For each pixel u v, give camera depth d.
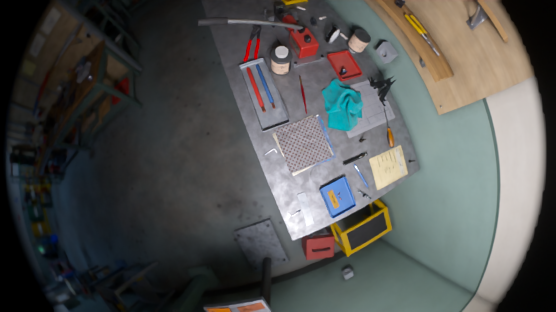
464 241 0.355
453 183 0.451
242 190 1.545
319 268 1.343
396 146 0.679
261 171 1.562
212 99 1.626
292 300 1.017
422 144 0.614
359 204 0.655
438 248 0.552
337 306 0.781
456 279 0.336
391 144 0.654
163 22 1.763
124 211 1.504
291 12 0.691
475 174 0.317
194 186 1.545
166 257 1.462
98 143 1.583
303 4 0.757
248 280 1.454
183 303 0.888
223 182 1.551
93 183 1.526
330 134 0.682
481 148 0.274
